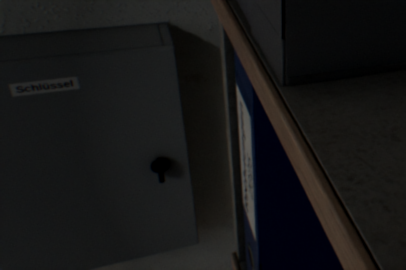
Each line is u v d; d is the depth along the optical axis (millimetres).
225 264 1040
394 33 312
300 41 289
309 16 283
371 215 215
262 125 423
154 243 824
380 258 195
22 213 706
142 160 737
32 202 703
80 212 741
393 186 232
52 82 630
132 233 797
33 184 690
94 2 687
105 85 659
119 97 674
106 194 742
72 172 704
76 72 636
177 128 732
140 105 692
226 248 1018
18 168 670
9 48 635
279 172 456
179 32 754
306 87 302
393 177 237
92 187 728
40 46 646
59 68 625
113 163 721
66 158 689
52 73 625
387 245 201
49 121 654
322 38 294
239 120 486
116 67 652
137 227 795
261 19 322
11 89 616
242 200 555
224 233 995
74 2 677
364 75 319
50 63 618
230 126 516
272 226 488
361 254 196
